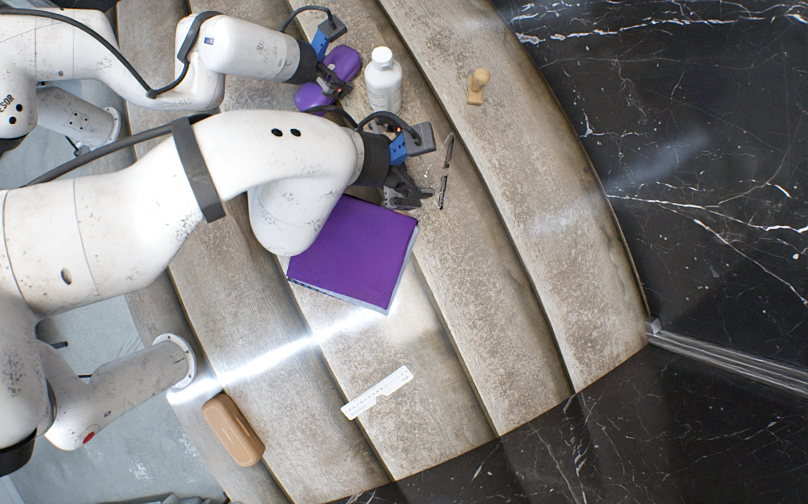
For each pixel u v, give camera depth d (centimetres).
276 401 53.1
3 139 16.7
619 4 30.5
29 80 17.1
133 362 40.1
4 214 8.8
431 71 55.4
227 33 27.8
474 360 53.3
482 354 53.3
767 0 12.9
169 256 15.8
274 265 54.1
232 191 16.1
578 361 53.2
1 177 127.5
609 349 53.2
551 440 44.5
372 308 53.4
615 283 53.7
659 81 31.6
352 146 23.3
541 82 55.3
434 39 55.7
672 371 41.7
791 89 15.2
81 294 12.5
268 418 52.9
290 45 36.8
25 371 8.0
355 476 52.4
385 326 53.6
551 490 34.5
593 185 54.4
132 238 14.0
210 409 48.7
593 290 53.7
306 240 27.5
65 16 16.4
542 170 54.6
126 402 35.0
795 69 13.8
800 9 10.2
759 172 22.7
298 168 18.6
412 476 51.8
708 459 23.4
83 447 120.5
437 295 53.8
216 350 53.5
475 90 52.9
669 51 27.7
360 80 55.3
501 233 54.1
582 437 41.2
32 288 9.8
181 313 53.8
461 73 55.3
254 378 53.3
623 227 53.1
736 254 29.6
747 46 17.8
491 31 55.7
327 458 52.6
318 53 43.0
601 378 52.5
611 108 42.9
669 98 31.4
